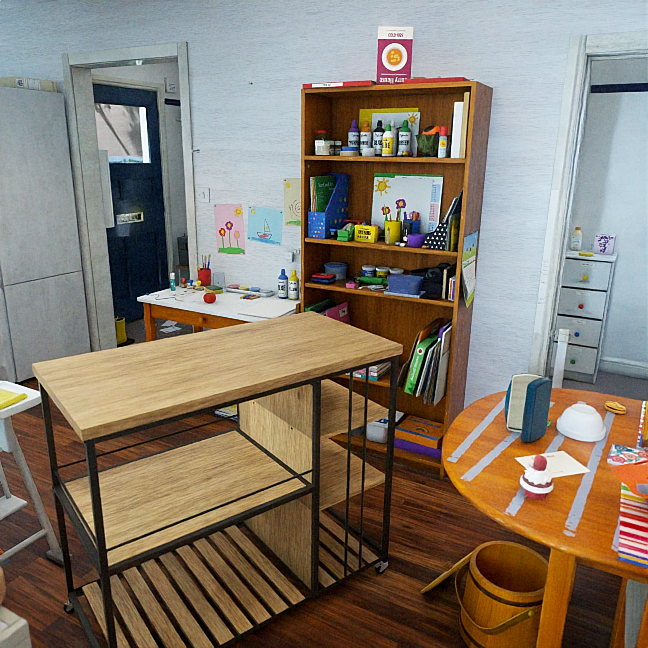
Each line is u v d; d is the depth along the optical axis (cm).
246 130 314.0
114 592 191.0
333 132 287.6
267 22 292.3
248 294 324.6
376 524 241.1
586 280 375.5
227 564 216.7
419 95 262.6
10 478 271.3
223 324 294.1
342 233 269.4
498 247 263.7
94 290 407.5
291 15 285.1
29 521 240.2
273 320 213.1
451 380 260.2
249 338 192.4
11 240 354.6
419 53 259.7
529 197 252.0
